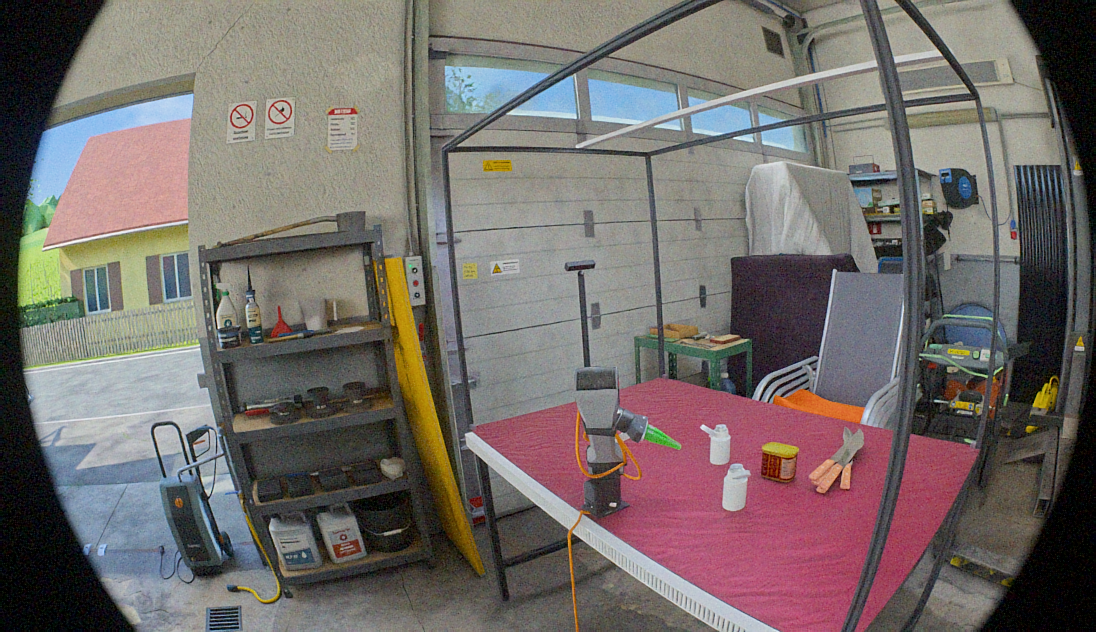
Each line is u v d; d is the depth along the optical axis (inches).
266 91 74.45
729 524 38.57
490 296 98.65
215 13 65.45
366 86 84.84
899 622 46.16
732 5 140.01
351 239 73.97
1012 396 104.24
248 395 76.21
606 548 38.95
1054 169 83.78
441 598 72.96
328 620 62.87
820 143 168.13
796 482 43.47
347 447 86.50
